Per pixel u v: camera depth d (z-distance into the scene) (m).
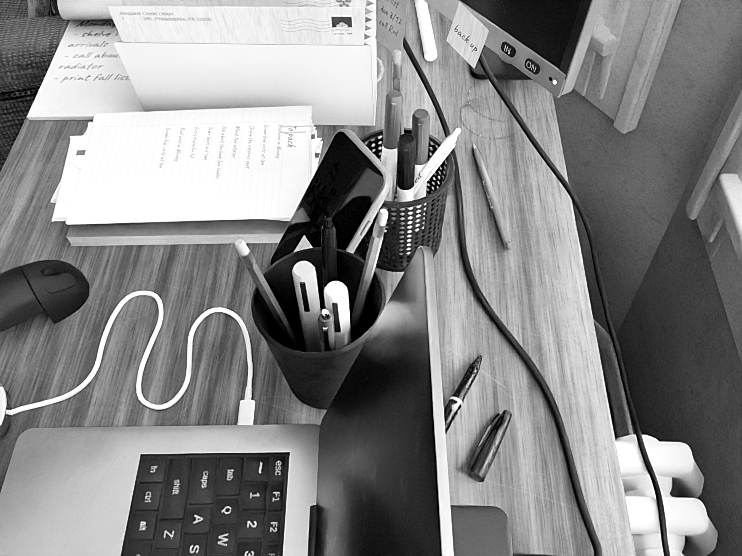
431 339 0.340
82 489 0.527
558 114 1.144
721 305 0.870
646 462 0.700
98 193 0.670
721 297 0.835
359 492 0.411
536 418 0.568
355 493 0.418
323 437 0.530
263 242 0.680
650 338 1.113
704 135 0.915
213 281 0.654
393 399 0.378
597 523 0.519
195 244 0.680
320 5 0.678
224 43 0.681
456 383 0.588
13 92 1.197
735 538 0.827
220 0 0.677
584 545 0.510
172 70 0.714
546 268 0.656
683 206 0.990
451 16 0.566
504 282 0.648
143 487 0.527
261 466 0.534
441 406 0.320
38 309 0.611
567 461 0.542
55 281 0.621
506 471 0.543
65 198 0.669
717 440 0.876
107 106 0.792
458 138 0.760
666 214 1.038
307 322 0.541
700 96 0.893
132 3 0.683
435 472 0.303
